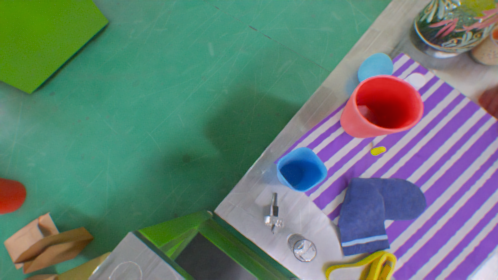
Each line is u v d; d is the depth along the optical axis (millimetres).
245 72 1380
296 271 394
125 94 1387
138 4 1542
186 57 1425
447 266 383
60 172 1293
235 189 432
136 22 1508
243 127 1299
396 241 396
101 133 1335
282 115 1304
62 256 1071
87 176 1279
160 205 1222
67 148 1325
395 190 408
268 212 419
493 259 383
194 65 1409
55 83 1431
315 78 1347
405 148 433
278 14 1465
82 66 1450
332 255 397
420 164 425
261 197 426
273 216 387
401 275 384
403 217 397
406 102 377
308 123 455
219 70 1392
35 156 1324
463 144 429
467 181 413
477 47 447
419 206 400
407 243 395
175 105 1353
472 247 388
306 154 361
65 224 1224
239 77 1374
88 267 992
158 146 1299
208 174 1247
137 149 1301
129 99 1377
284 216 416
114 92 1394
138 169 1274
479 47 443
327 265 394
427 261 387
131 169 1276
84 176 1280
